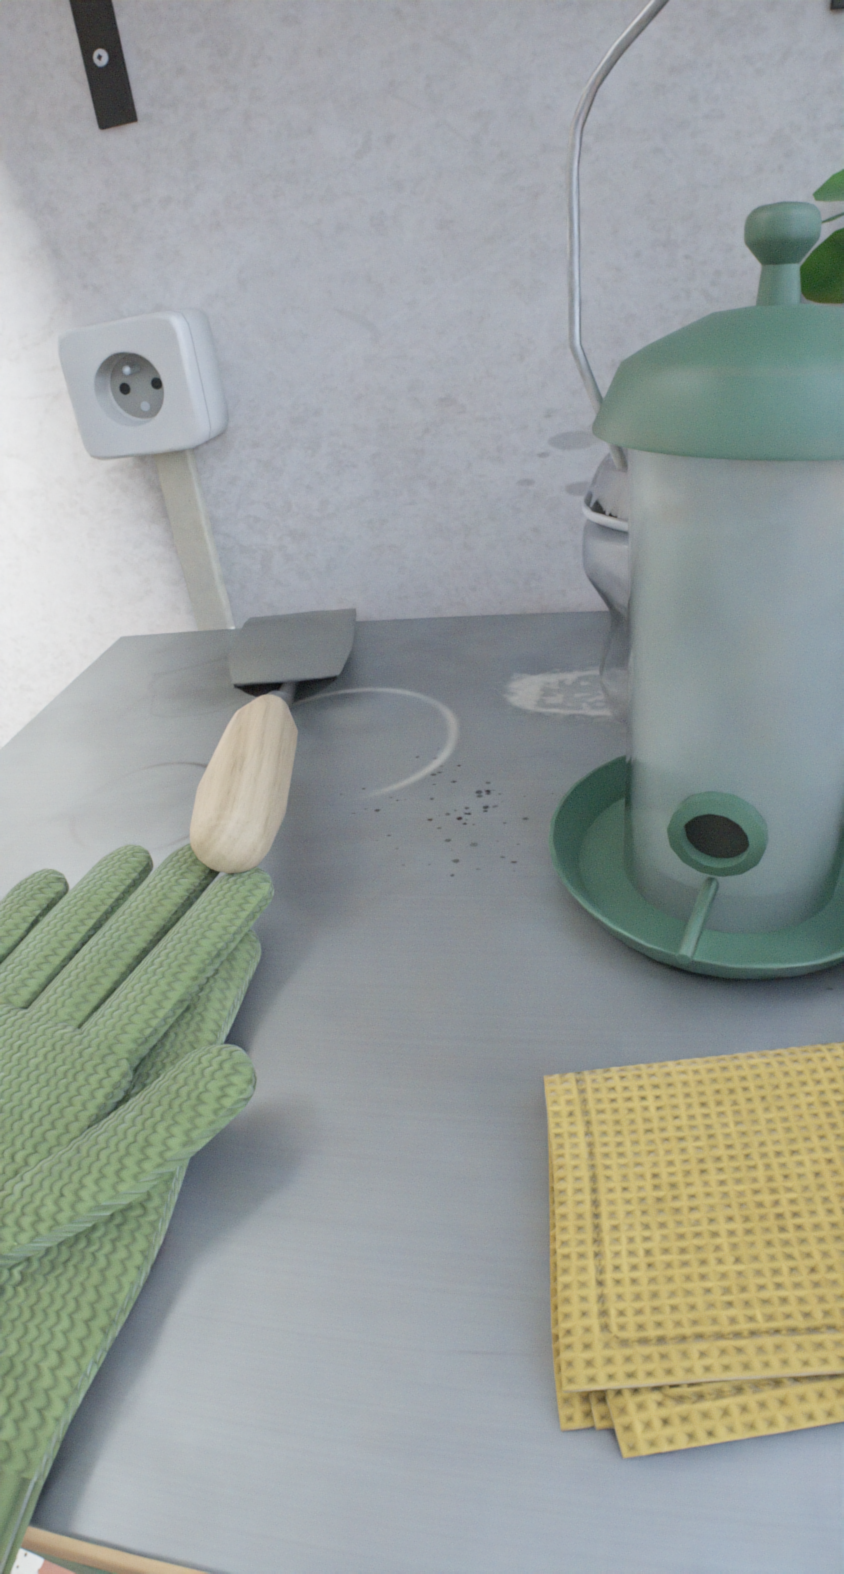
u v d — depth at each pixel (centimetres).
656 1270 14.1
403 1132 18.6
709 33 30.6
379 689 39.0
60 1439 12.9
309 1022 22.0
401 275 38.3
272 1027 21.9
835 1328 12.6
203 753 35.7
